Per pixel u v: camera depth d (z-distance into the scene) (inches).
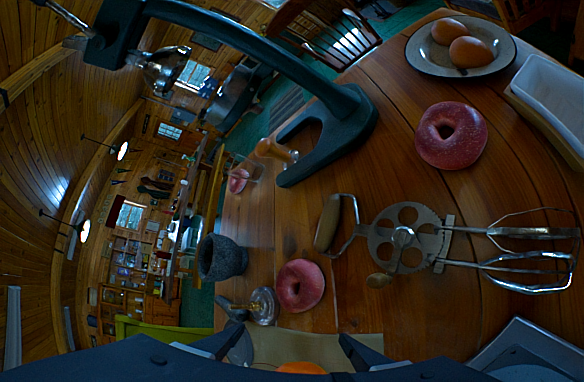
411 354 4.38
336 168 12.16
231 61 146.39
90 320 82.55
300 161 13.87
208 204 100.13
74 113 61.56
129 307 124.99
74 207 88.87
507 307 2.54
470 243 5.17
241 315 12.45
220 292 18.28
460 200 5.94
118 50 6.24
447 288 5.01
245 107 9.72
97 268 125.34
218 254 14.15
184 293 146.80
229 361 12.03
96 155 114.01
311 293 8.84
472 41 4.60
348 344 3.73
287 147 18.10
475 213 5.29
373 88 11.77
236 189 22.40
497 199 4.67
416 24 9.51
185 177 126.44
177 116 192.44
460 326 3.71
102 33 4.45
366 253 8.45
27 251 33.17
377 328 6.23
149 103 175.42
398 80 10.18
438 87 7.80
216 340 3.26
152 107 180.82
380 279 5.41
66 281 79.45
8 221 20.75
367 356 2.83
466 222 5.48
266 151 14.01
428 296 5.43
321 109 14.18
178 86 162.31
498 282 2.91
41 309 27.54
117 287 122.54
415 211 7.36
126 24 4.99
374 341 5.92
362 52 45.12
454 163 5.92
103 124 108.12
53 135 49.66
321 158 12.19
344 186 11.12
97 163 113.01
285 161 15.57
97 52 5.75
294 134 17.17
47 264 53.29
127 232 164.25
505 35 2.92
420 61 8.25
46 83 27.05
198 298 116.16
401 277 6.67
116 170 183.83
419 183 7.62
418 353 4.20
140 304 131.80
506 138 4.65
